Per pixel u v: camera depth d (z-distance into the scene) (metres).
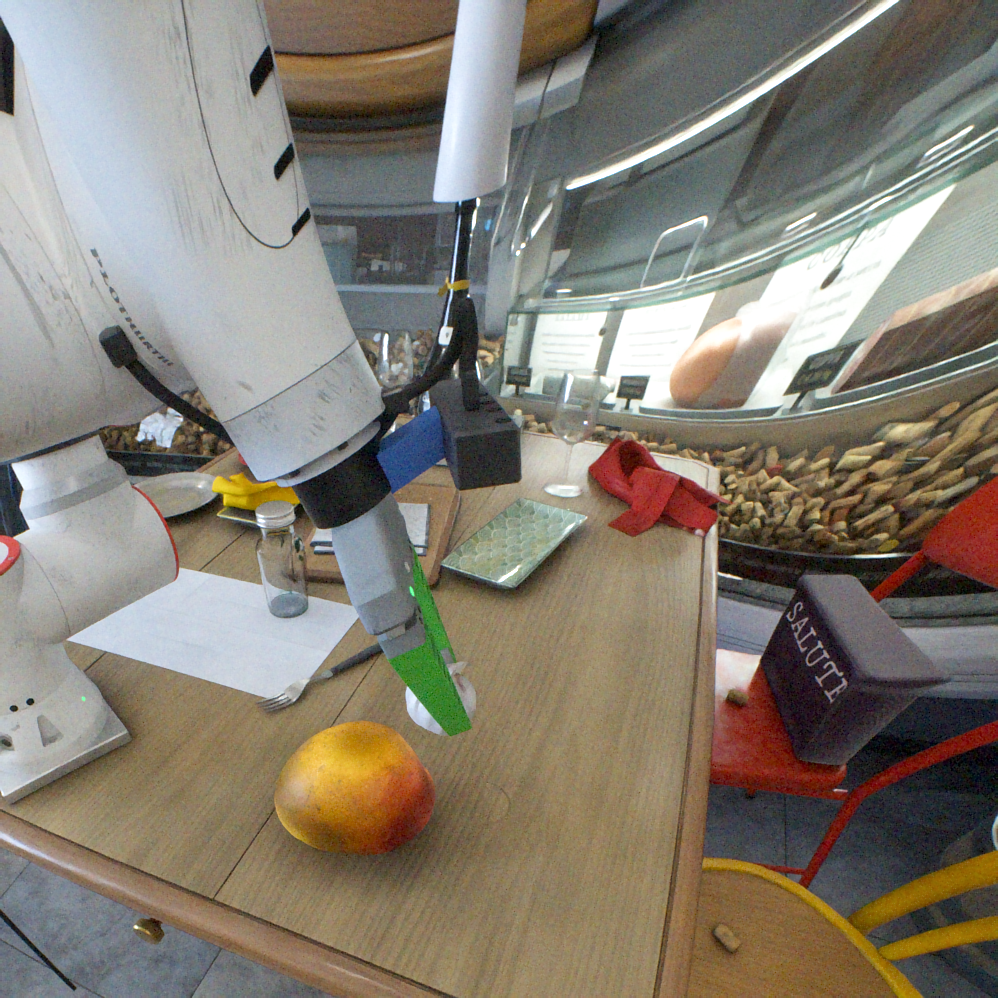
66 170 0.241
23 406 0.268
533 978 0.486
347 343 0.256
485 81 0.886
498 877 0.549
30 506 0.543
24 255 0.259
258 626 0.823
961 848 1.235
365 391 0.268
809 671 0.994
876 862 1.412
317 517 0.315
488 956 0.500
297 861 0.569
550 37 1.380
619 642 0.772
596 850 0.565
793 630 1.067
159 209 0.217
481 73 0.885
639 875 0.545
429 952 0.504
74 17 0.206
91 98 0.212
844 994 0.754
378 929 0.520
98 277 0.254
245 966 1.311
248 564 0.936
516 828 0.585
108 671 0.772
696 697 0.700
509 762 0.642
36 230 0.263
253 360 0.243
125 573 0.601
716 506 1.052
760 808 1.537
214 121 0.211
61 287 0.265
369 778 0.489
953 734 1.495
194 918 0.536
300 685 0.721
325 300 0.243
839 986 0.760
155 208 0.218
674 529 0.982
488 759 0.646
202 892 0.551
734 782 1.038
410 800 0.498
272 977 1.293
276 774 0.643
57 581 0.554
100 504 0.556
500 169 0.923
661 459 1.198
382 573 0.293
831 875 1.392
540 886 0.542
